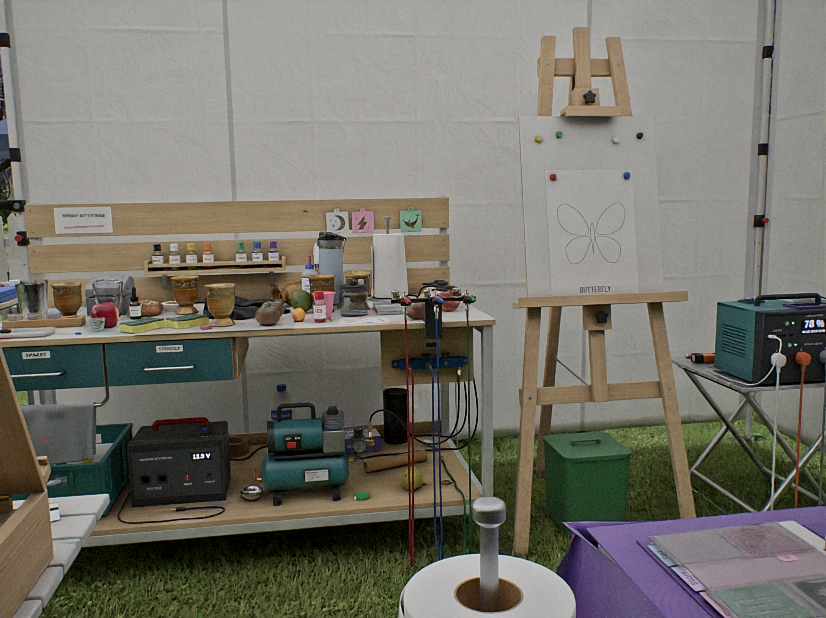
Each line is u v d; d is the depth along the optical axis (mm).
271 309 2080
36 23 2612
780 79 3009
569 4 2906
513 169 2963
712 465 2958
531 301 2217
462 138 2912
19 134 2654
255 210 2616
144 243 2572
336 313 2312
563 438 2517
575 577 811
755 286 3174
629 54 2972
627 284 2332
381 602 1997
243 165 2793
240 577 2161
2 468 728
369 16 2790
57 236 2523
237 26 2720
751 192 3144
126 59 2675
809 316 2242
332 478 2227
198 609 1963
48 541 756
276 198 2830
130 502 2243
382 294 2573
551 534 2412
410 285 2745
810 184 2857
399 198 2693
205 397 2895
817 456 3008
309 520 2149
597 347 2318
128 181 2735
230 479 2417
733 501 2472
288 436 2180
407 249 2724
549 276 2294
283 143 2805
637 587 689
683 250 3130
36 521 726
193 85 2725
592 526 823
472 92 2893
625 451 2377
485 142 2930
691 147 3071
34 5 2603
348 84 2813
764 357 2237
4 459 722
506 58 2896
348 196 2873
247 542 2395
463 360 2279
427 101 2870
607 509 2379
